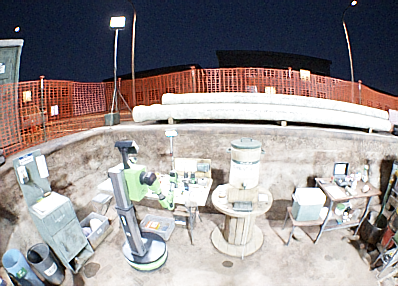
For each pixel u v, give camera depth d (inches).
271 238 79.47
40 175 52.13
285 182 103.81
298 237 72.51
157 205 114.37
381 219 52.15
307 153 100.16
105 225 82.28
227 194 78.66
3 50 41.74
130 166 58.33
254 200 69.31
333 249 58.59
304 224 65.55
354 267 41.18
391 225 36.85
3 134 54.35
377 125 86.56
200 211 109.03
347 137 88.98
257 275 57.63
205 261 69.27
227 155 112.56
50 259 41.16
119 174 50.65
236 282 55.71
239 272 60.97
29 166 47.80
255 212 63.26
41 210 49.19
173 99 141.91
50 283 37.41
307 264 56.01
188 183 79.37
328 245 62.62
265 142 105.69
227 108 116.40
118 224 94.12
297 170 104.33
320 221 64.32
